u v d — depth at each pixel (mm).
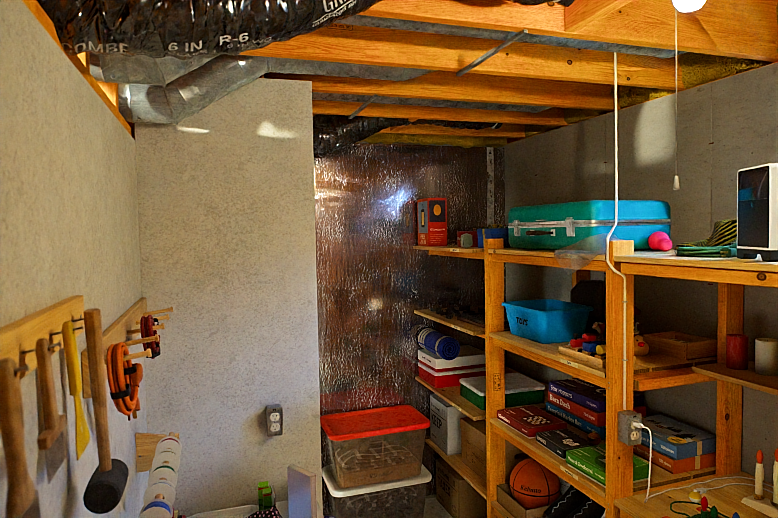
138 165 1873
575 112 2937
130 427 1549
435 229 3238
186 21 1021
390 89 2271
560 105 2534
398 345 3448
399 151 3403
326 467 3271
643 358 2070
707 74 2146
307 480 1847
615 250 1821
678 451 2020
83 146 1083
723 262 1424
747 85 1976
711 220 2141
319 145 2652
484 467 2916
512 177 3547
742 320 2015
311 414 2094
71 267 960
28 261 734
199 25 1035
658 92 2413
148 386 1908
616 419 1848
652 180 2423
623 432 1822
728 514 1734
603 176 2726
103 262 1247
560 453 2187
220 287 1972
